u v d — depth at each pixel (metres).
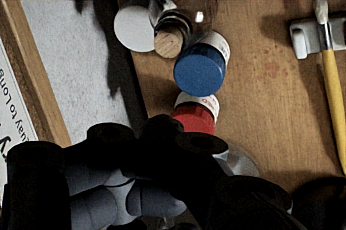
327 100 0.441
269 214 0.143
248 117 0.465
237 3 0.412
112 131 0.197
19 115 0.326
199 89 0.412
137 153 0.194
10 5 0.314
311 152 0.472
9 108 0.317
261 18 0.415
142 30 0.395
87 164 0.185
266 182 0.174
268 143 0.476
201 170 0.183
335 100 0.421
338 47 0.404
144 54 0.452
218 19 0.422
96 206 0.200
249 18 0.417
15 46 0.323
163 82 0.464
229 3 0.413
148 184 0.207
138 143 0.195
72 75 0.418
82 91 0.432
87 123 0.438
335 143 0.462
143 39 0.399
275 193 0.167
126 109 0.514
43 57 0.380
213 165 0.183
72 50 0.419
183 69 0.405
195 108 0.432
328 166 0.476
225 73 0.447
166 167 0.194
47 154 0.179
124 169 0.195
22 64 0.329
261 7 0.410
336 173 0.478
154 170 0.195
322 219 0.460
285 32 0.417
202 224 0.174
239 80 0.448
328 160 0.473
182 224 0.218
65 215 0.158
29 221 0.152
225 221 0.147
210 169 0.182
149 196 0.206
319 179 0.486
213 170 0.181
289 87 0.442
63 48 0.406
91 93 0.447
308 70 0.430
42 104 0.343
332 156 0.469
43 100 0.343
